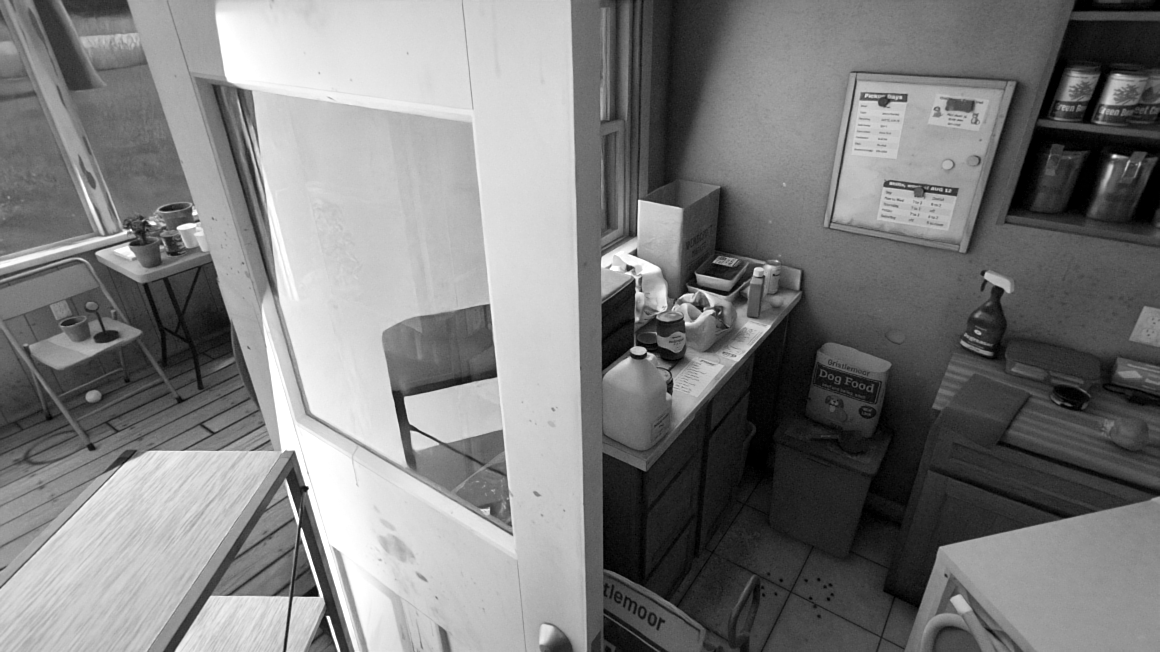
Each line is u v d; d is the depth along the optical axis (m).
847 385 2.281
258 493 1.011
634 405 1.571
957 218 2.016
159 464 1.079
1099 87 1.698
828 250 2.311
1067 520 1.442
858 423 2.314
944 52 1.874
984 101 1.855
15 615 0.830
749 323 2.213
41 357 2.985
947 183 1.993
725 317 2.099
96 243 3.361
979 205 1.961
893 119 2.010
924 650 1.433
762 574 2.368
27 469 2.973
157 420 3.278
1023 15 1.739
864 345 2.375
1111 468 1.601
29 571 0.891
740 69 2.238
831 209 2.228
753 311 2.230
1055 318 1.979
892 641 2.127
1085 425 1.725
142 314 3.645
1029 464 1.726
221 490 1.021
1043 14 1.714
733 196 2.445
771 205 2.370
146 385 3.303
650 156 2.448
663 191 2.455
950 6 1.823
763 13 2.121
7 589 0.866
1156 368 1.842
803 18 2.057
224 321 4.041
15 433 3.210
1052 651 1.171
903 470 2.485
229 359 3.788
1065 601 1.261
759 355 2.627
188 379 3.608
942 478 1.887
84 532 0.950
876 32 1.954
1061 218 1.678
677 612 1.280
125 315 3.576
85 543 0.932
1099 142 1.742
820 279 2.373
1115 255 1.830
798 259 2.392
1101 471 1.617
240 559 2.482
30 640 0.798
